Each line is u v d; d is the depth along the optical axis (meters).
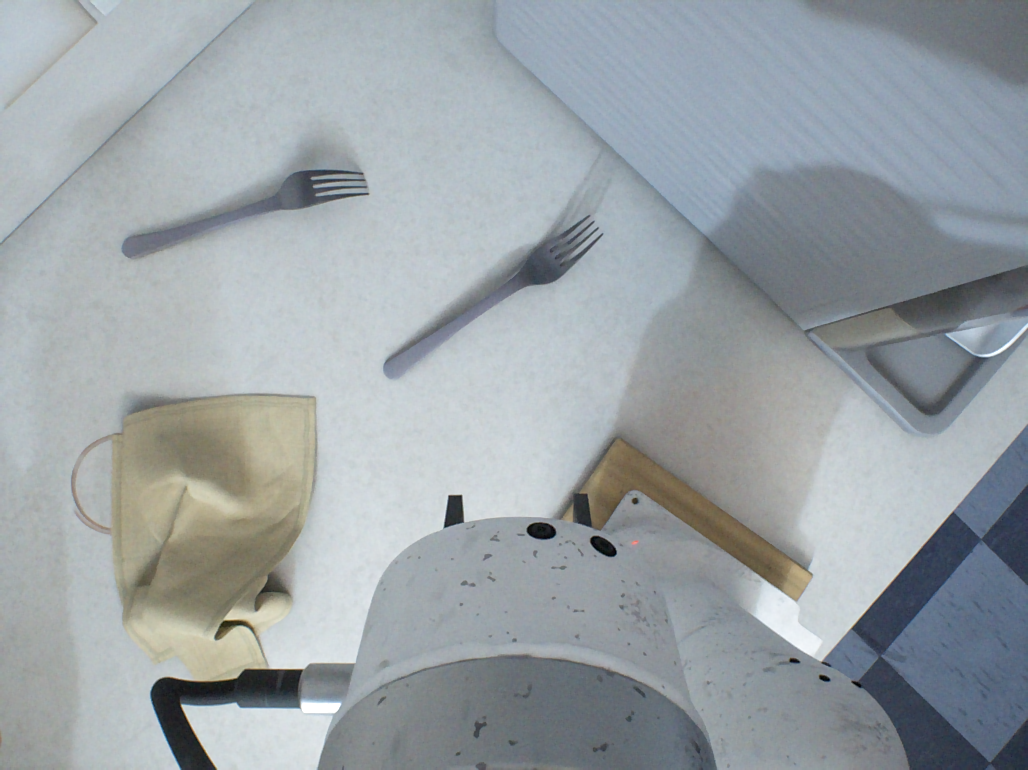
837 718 0.230
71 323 0.511
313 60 0.531
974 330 0.525
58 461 0.504
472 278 0.522
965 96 0.256
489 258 0.524
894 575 0.515
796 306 0.498
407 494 0.509
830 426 0.522
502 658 0.114
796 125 0.344
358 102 0.530
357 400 0.513
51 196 0.518
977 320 0.526
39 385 0.507
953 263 0.335
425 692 0.112
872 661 1.288
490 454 0.513
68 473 0.503
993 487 1.319
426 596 0.148
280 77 0.530
